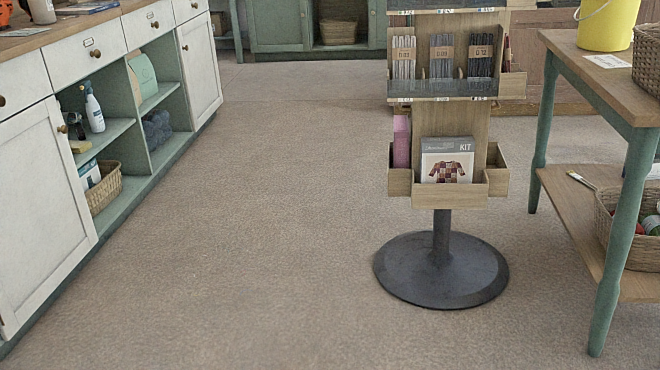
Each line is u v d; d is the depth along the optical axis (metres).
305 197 2.424
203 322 1.711
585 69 1.441
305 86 3.974
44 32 1.741
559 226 2.094
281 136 3.106
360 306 1.737
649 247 1.421
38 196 1.691
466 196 1.553
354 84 3.950
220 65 4.685
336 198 2.399
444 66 1.433
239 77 4.300
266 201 2.411
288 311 1.735
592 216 1.743
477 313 1.677
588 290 1.745
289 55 4.655
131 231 2.242
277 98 3.753
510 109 3.168
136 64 2.539
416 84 1.490
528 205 2.179
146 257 2.061
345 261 1.965
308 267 1.944
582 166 2.069
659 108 1.152
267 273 1.926
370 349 1.565
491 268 1.829
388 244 2.009
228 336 1.647
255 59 4.707
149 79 2.622
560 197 1.865
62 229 1.813
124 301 1.828
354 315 1.700
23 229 1.624
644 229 1.586
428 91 1.474
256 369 1.521
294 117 3.383
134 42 2.288
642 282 1.435
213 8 5.085
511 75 1.376
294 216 2.277
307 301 1.774
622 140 2.788
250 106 3.628
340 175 2.605
